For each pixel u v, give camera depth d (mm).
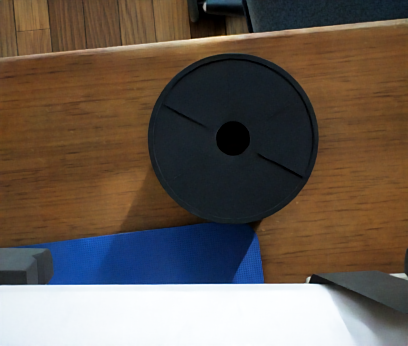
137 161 383
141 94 383
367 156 380
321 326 70
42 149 385
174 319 72
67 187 384
